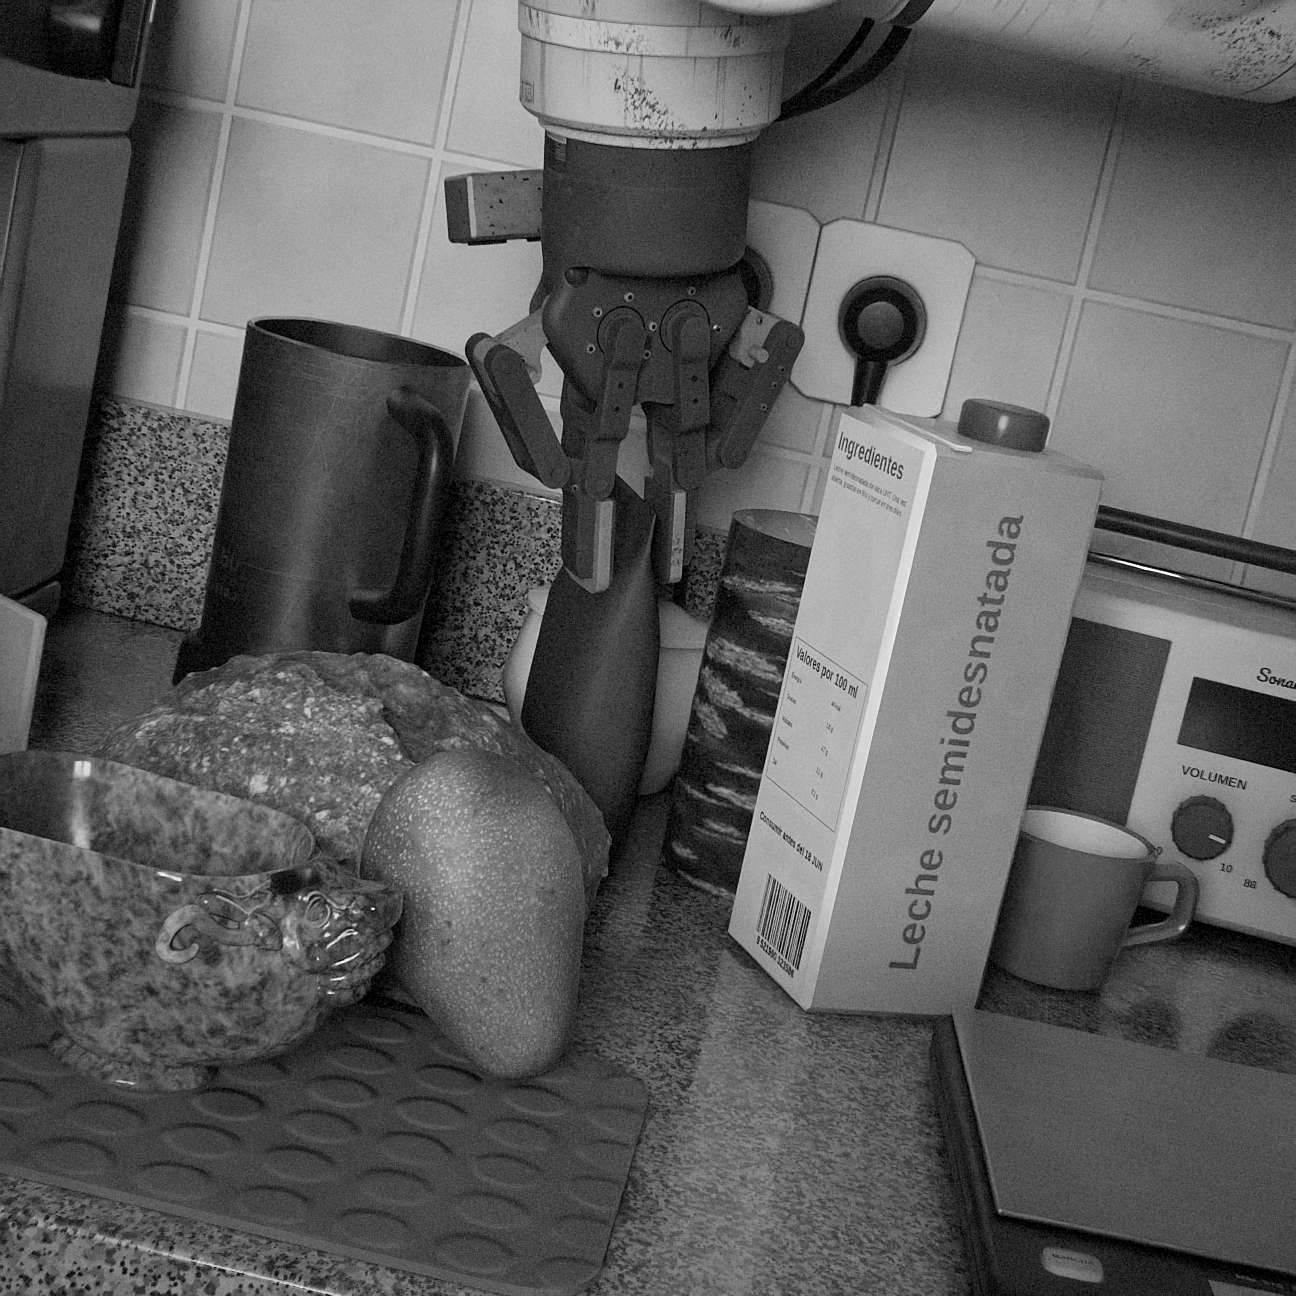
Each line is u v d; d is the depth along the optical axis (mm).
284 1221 668
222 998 706
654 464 1005
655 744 1104
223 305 1232
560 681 1010
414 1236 675
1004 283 1192
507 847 760
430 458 1032
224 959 700
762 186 1195
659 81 895
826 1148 794
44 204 1043
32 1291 654
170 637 1227
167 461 1227
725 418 1014
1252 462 1195
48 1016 721
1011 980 988
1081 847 1023
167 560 1237
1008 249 1188
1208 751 1080
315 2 1200
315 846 738
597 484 973
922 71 1177
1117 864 969
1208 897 1091
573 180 927
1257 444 1193
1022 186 1182
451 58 1200
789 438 1216
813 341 1195
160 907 695
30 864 700
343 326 1145
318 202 1218
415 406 1045
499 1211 699
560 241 939
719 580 1019
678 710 1104
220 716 852
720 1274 697
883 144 1187
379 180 1213
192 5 1206
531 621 1118
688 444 987
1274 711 1071
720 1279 694
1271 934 1088
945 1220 761
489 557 1220
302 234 1221
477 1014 765
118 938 703
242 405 1084
